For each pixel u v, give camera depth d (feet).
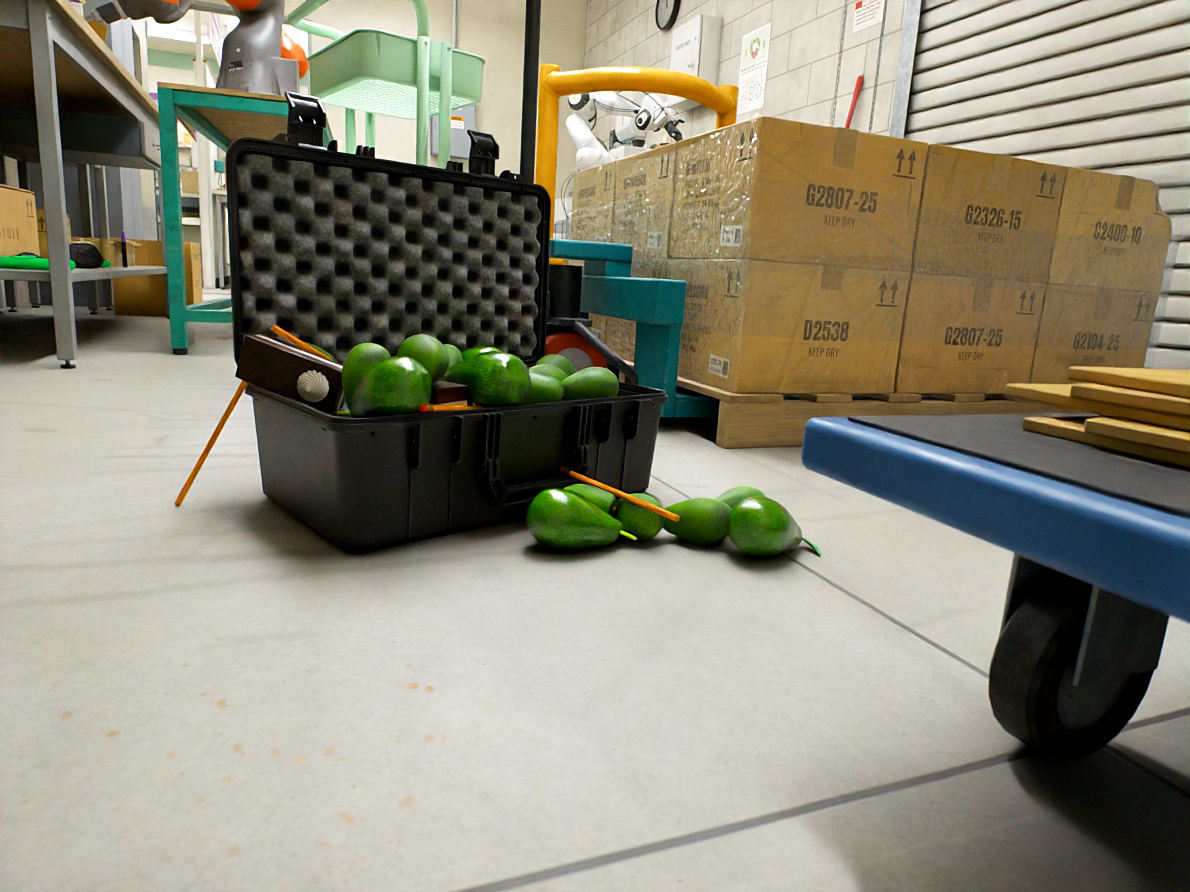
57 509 2.891
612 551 2.810
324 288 3.365
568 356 5.661
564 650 2.042
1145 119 7.272
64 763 1.468
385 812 1.393
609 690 1.856
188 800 1.391
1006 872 1.336
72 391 5.288
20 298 12.386
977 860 1.361
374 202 3.435
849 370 4.994
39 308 12.163
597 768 1.556
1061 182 5.341
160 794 1.401
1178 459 1.230
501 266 3.917
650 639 2.135
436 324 3.742
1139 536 0.945
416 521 2.732
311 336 3.336
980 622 2.381
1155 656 1.621
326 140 8.714
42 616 2.047
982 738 1.745
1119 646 1.563
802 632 2.236
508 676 1.892
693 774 1.556
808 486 3.925
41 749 1.505
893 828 1.431
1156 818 1.501
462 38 20.368
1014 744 1.729
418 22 5.021
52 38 5.839
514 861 1.295
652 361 5.218
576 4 21.276
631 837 1.368
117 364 6.671
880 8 10.809
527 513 2.710
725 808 1.460
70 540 2.593
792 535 2.790
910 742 1.713
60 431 4.119
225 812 1.367
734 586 2.551
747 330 4.638
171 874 1.221
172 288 7.385
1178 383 1.291
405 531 2.711
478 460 2.838
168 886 1.197
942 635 2.272
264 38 7.629
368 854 1.290
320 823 1.355
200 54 21.571
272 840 1.308
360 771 1.502
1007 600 1.686
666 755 1.613
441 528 2.816
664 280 4.888
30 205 7.266
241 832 1.321
